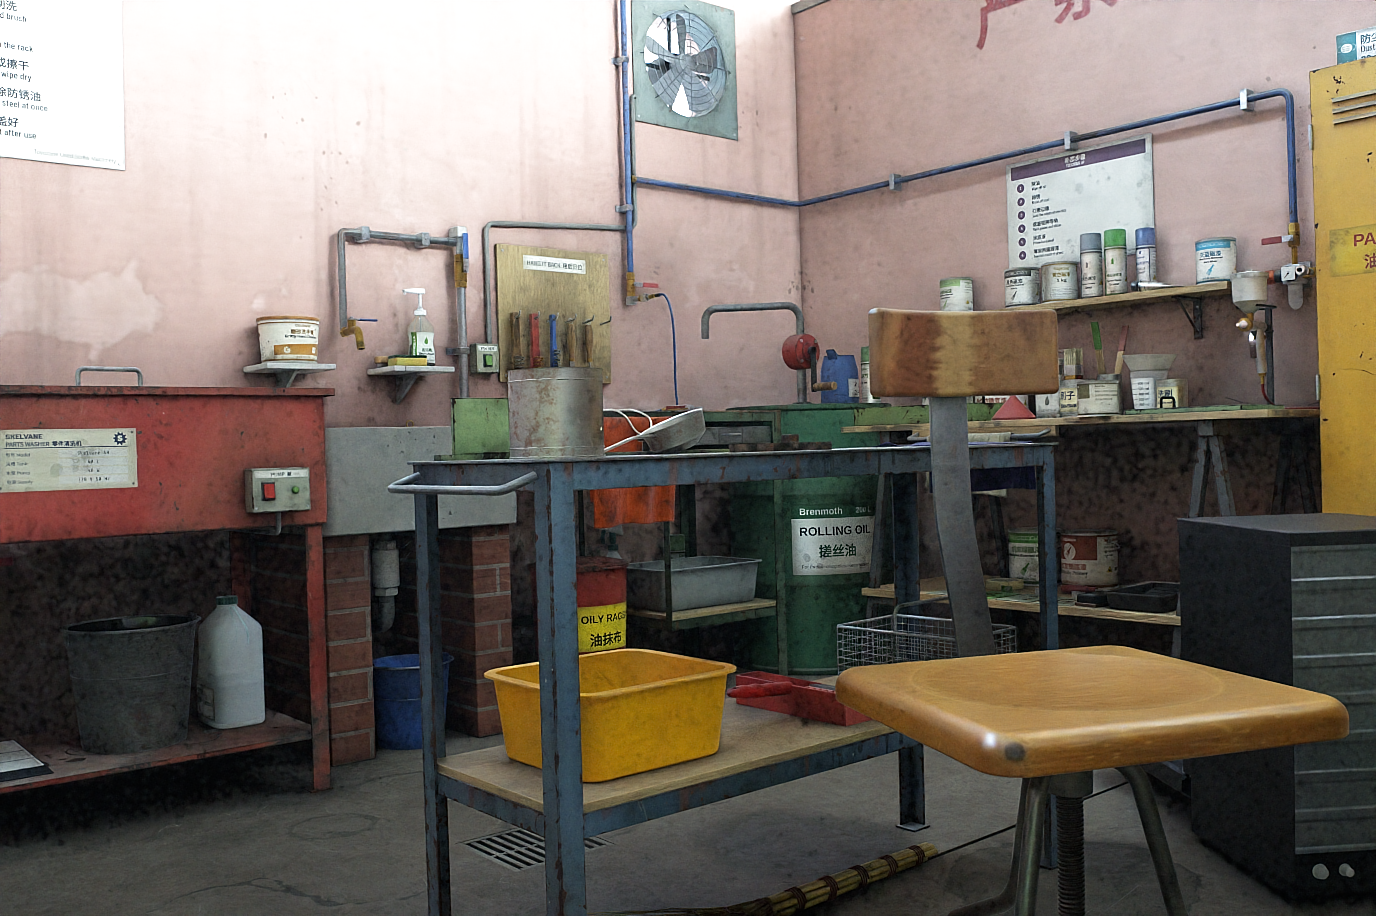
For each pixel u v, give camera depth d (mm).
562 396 1480
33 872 2200
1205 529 2130
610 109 4067
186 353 3161
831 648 3928
